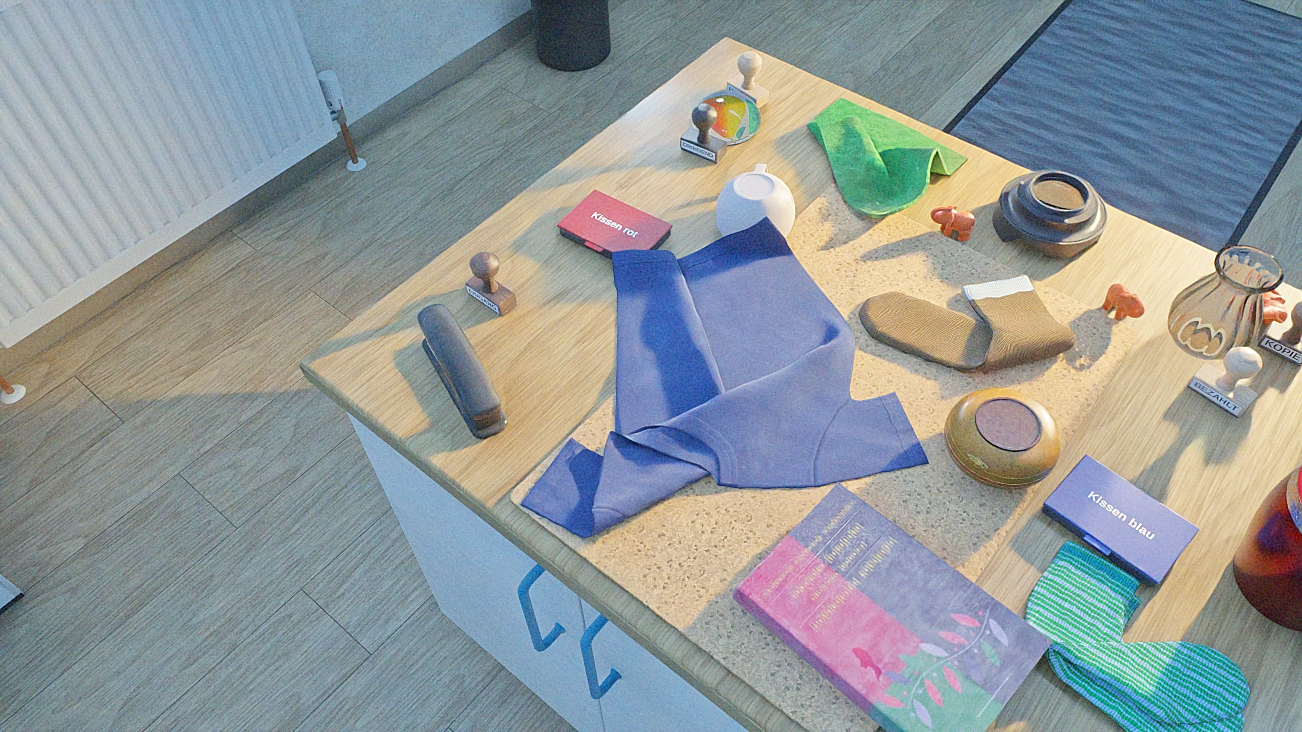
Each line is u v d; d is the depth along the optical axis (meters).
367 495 1.758
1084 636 0.797
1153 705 0.751
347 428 1.851
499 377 0.985
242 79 1.929
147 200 1.893
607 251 1.076
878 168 1.127
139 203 1.885
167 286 2.091
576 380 0.981
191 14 1.778
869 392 0.958
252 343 1.987
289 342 1.986
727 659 0.794
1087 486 0.874
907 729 0.735
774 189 1.056
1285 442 0.917
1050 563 0.846
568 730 1.492
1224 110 2.372
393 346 1.014
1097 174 2.238
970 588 0.800
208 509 1.747
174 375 1.939
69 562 1.688
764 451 0.911
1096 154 2.281
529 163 2.315
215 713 1.520
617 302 1.043
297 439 1.837
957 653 0.770
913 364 0.978
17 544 1.712
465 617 1.422
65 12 1.606
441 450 0.932
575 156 1.195
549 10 2.404
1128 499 0.865
